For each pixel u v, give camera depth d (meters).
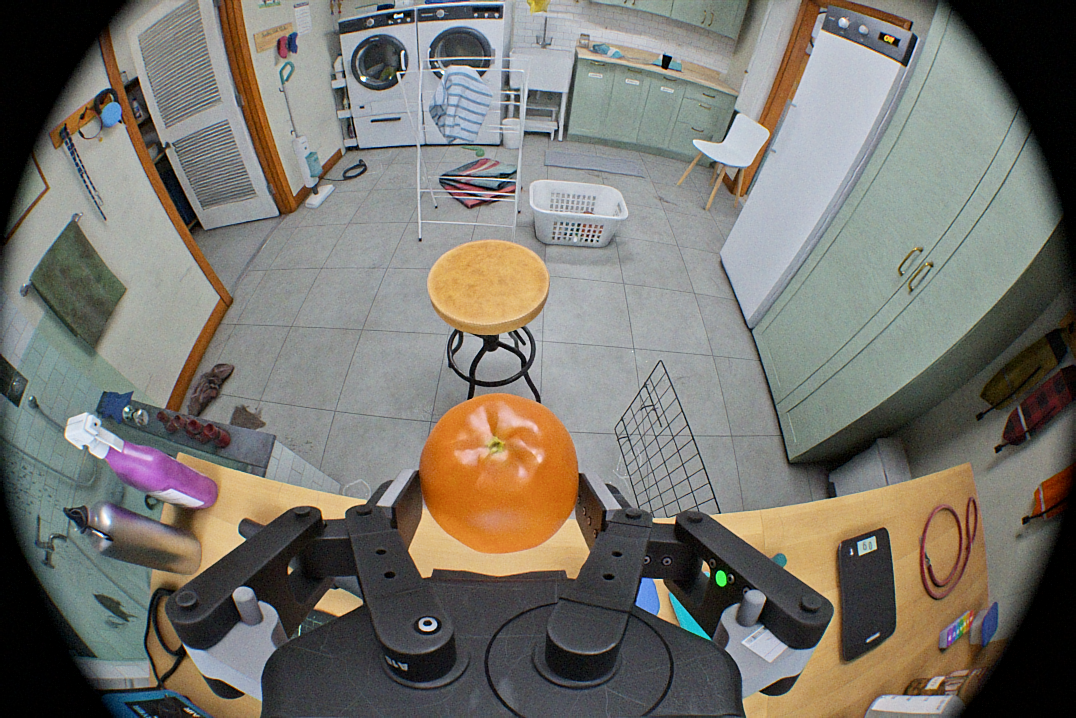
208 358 1.493
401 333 1.682
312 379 1.502
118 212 0.732
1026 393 0.430
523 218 2.254
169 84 0.991
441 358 1.624
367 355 1.599
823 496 1.359
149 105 1.022
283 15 1.237
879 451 1.081
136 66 0.708
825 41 0.810
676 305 1.936
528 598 0.063
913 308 0.765
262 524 0.362
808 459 1.417
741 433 1.529
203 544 0.341
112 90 0.389
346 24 1.723
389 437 1.397
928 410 0.981
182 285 1.277
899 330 0.835
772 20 1.536
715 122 2.658
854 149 0.891
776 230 1.522
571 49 2.615
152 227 0.976
